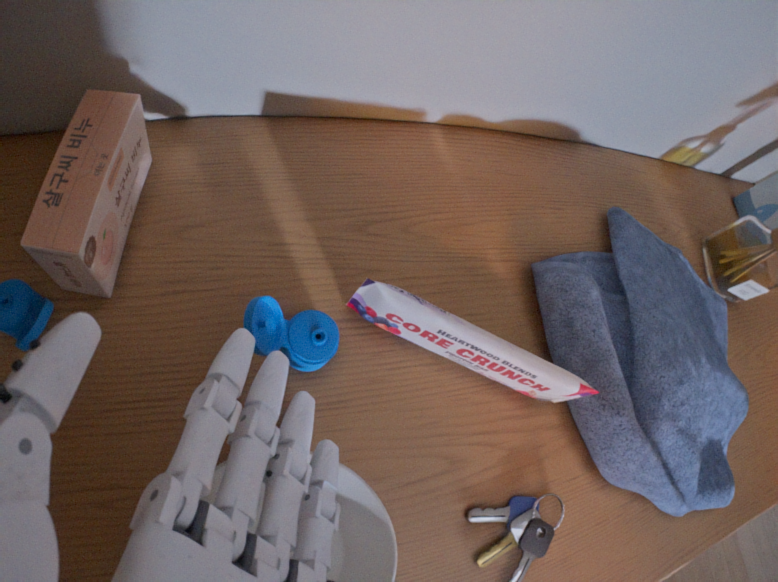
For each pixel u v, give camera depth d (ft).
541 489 0.871
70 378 0.249
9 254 0.676
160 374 0.719
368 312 0.813
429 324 0.761
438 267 0.947
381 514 0.689
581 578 0.836
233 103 0.875
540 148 1.163
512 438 0.884
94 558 0.586
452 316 0.765
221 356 0.534
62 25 0.560
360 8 0.693
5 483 0.182
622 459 0.826
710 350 1.016
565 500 0.880
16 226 0.693
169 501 0.347
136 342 0.720
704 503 0.944
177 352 0.739
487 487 0.838
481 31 0.783
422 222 0.967
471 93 0.978
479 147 1.089
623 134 1.213
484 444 0.862
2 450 0.185
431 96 0.973
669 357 0.882
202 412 0.455
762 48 0.848
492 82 0.946
